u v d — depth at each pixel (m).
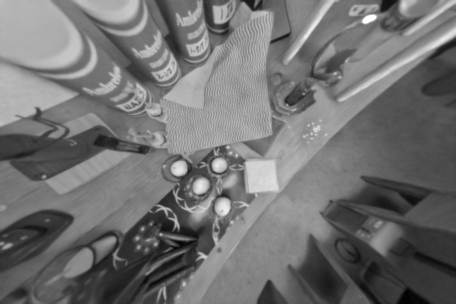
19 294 0.313
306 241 1.172
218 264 0.323
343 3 0.433
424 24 0.402
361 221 1.048
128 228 0.330
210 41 0.414
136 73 0.391
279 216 1.193
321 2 0.293
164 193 0.343
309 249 1.165
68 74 0.232
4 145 0.255
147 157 0.356
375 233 0.900
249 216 0.340
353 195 1.242
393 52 0.414
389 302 1.148
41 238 0.314
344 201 1.181
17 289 0.319
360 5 0.430
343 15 0.429
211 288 1.106
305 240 1.173
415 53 0.281
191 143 0.345
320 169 1.268
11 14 0.219
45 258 0.324
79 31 0.236
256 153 0.366
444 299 1.168
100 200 0.338
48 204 0.337
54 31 0.219
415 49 0.279
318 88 0.400
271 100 0.392
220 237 0.330
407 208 1.241
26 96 0.346
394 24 0.284
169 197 0.340
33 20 0.219
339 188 1.247
